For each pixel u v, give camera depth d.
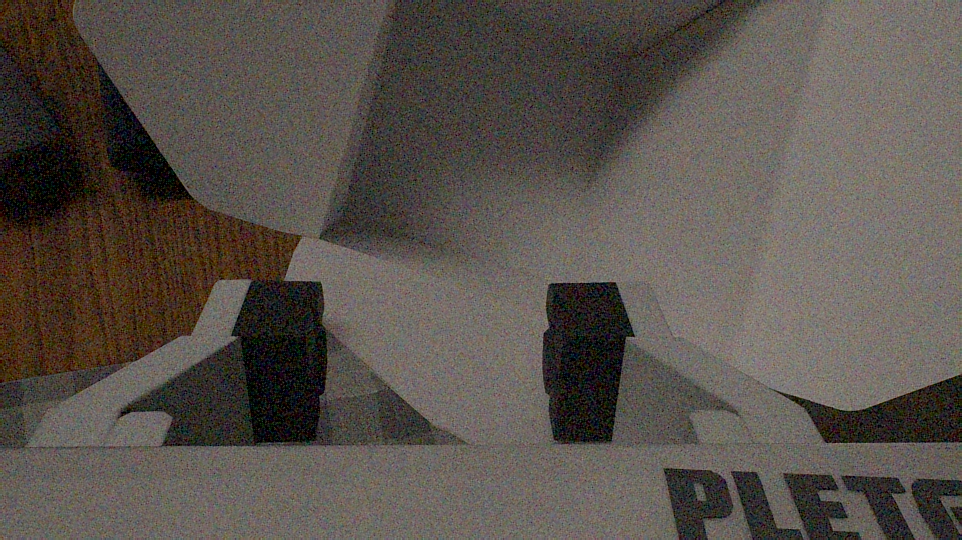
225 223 0.498
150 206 0.498
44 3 0.521
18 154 0.450
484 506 0.072
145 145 0.456
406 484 0.074
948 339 0.162
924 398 1.436
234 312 0.114
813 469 0.078
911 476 0.077
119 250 0.490
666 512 0.072
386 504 0.072
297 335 0.110
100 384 0.098
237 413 0.113
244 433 0.115
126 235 0.493
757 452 0.080
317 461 0.077
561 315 0.117
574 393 0.117
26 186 0.476
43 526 0.069
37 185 0.496
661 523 0.071
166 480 0.073
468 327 0.151
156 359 0.103
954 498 0.075
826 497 0.074
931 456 0.080
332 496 0.072
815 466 0.078
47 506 0.070
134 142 0.451
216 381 0.107
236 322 0.112
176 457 0.077
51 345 0.476
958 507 0.073
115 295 0.485
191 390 0.103
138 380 0.099
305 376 0.114
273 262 0.495
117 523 0.069
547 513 0.072
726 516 0.072
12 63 0.476
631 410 0.115
